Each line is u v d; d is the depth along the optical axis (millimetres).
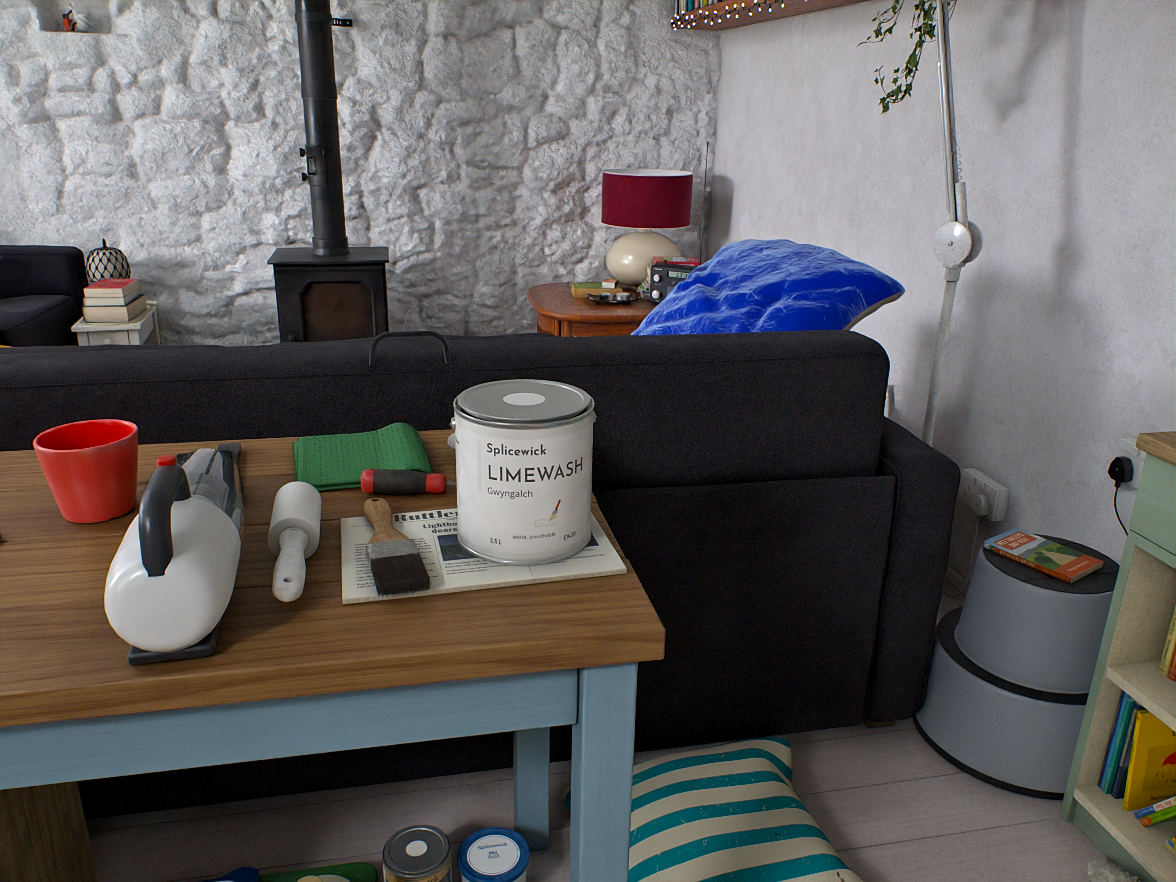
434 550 996
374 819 1666
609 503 1577
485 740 1689
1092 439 2009
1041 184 2125
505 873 1440
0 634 838
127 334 3475
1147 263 1838
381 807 1695
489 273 4197
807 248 2004
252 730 856
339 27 3740
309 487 1050
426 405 1486
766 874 1421
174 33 3662
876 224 2854
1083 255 2007
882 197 2812
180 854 1581
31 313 3300
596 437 1562
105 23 3696
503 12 3849
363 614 883
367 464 1203
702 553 1649
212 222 3912
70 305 3576
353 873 1514
